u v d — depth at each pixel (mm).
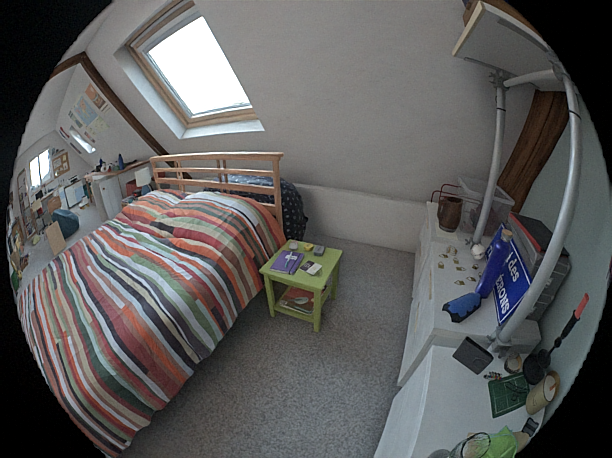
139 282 810
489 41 326
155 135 2060
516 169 885
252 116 1715
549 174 573
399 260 1863
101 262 919
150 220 1313
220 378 958
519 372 360
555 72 138
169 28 903
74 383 288
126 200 1885
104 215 2543
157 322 675
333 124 1379
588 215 278
